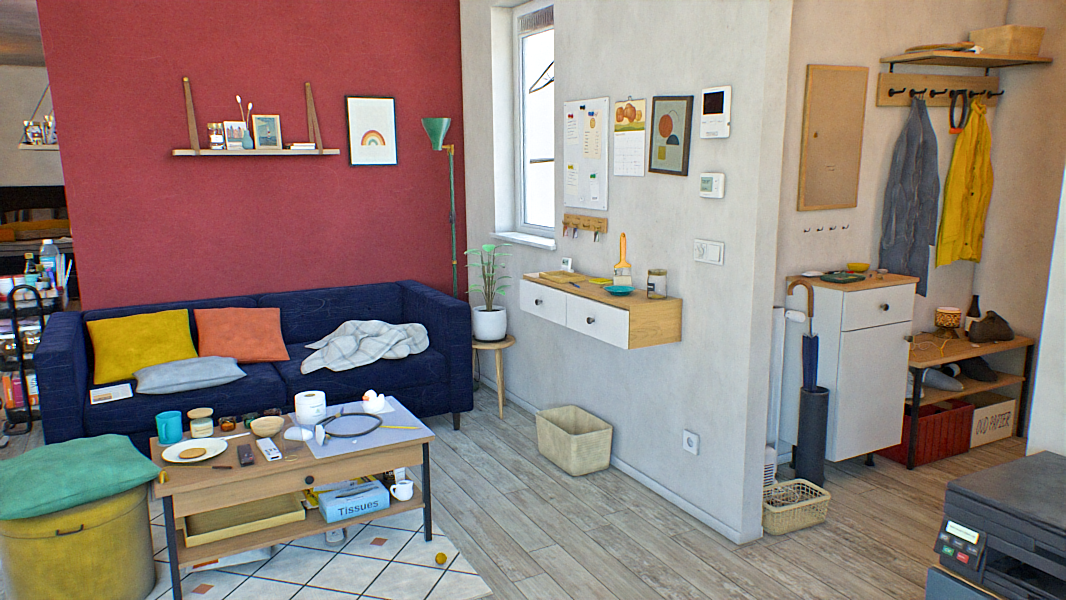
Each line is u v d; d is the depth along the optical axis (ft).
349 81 13.688
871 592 8.025
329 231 13.988
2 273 23.525
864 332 10.083
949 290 12.477
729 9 8.224
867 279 10.311
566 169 11.509
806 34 10.006
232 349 11.578
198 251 12.993
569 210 11.633
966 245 12.020
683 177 9.174
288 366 11.648
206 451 8.384
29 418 12.208
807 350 10.064
